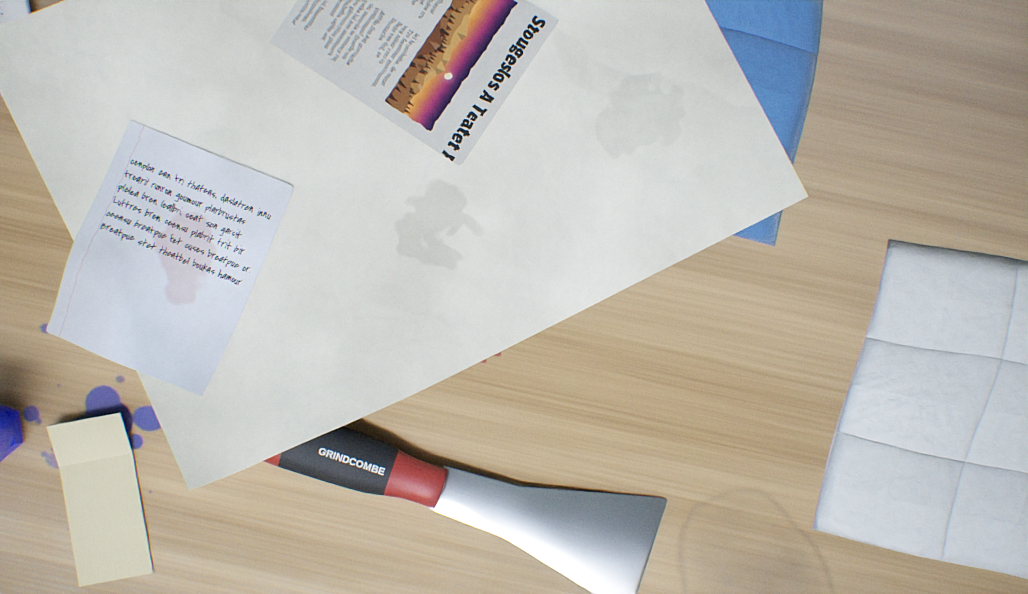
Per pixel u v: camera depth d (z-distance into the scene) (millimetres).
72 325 656
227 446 629
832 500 653
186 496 654
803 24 668
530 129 664
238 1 669
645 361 658
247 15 668
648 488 654
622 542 650
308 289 657
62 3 666
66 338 657
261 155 664
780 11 668
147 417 656
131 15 668
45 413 657
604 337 658
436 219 661
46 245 662
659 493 653
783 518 653
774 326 659
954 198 662
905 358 657
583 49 667
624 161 663
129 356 645
